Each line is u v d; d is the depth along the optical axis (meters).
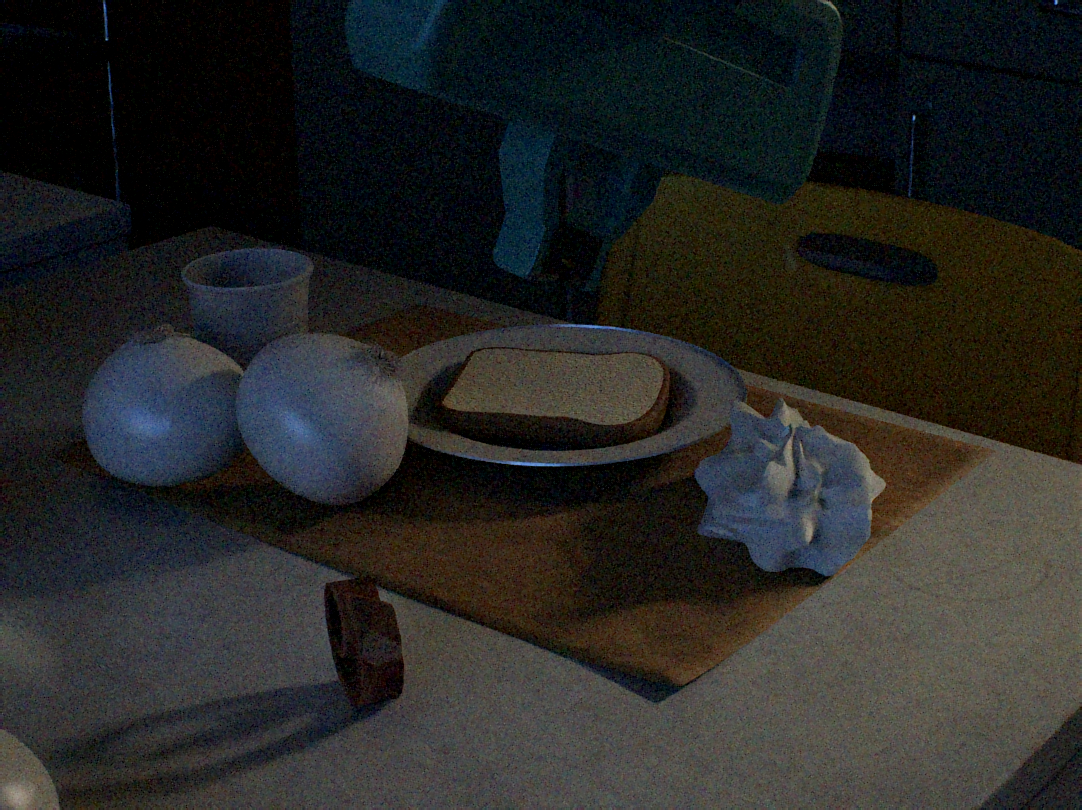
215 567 0.819
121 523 0.862
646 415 0.924
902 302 1.275
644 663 0.734
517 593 0.794
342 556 0.828
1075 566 0.810
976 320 1.236
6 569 0.816
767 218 1.324
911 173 2.282
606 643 0.752
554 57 0.532
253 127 3.854
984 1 2.183
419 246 2.970
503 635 0.760
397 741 0.684
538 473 0.913
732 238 1.339
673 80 0.573
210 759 0.671
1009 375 1.220
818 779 0.656
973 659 0.735
